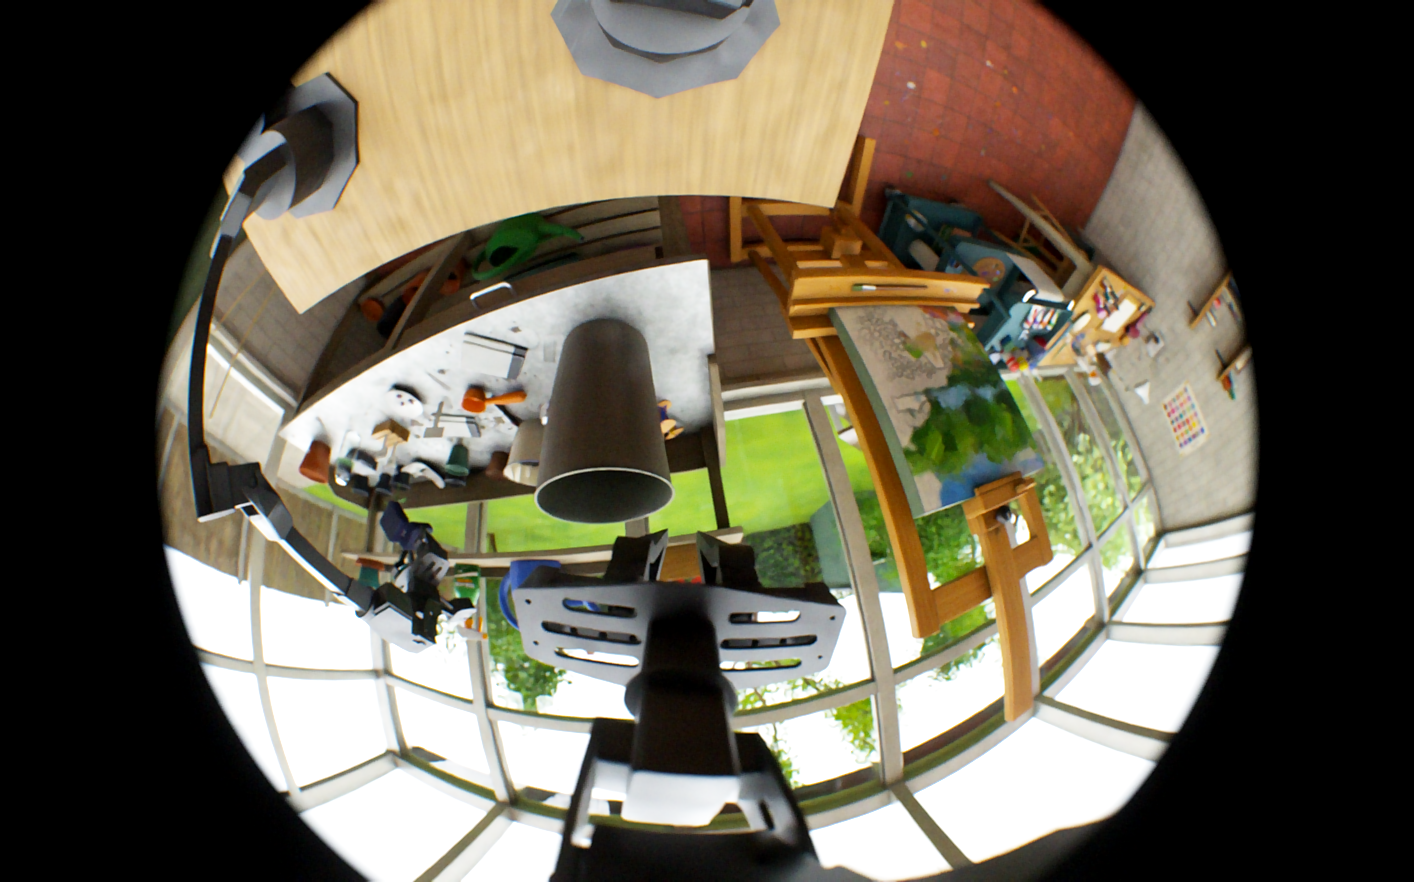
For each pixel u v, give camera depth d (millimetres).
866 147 786
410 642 240
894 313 642
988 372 559
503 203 268
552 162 244
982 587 432
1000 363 934
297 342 497
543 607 114
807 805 514
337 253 197
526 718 642
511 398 602
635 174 283
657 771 51
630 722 74
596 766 58
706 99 210
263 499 83
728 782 52
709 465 851
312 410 430
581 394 397
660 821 54
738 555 160
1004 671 337
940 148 761
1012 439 482
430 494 896
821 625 123
